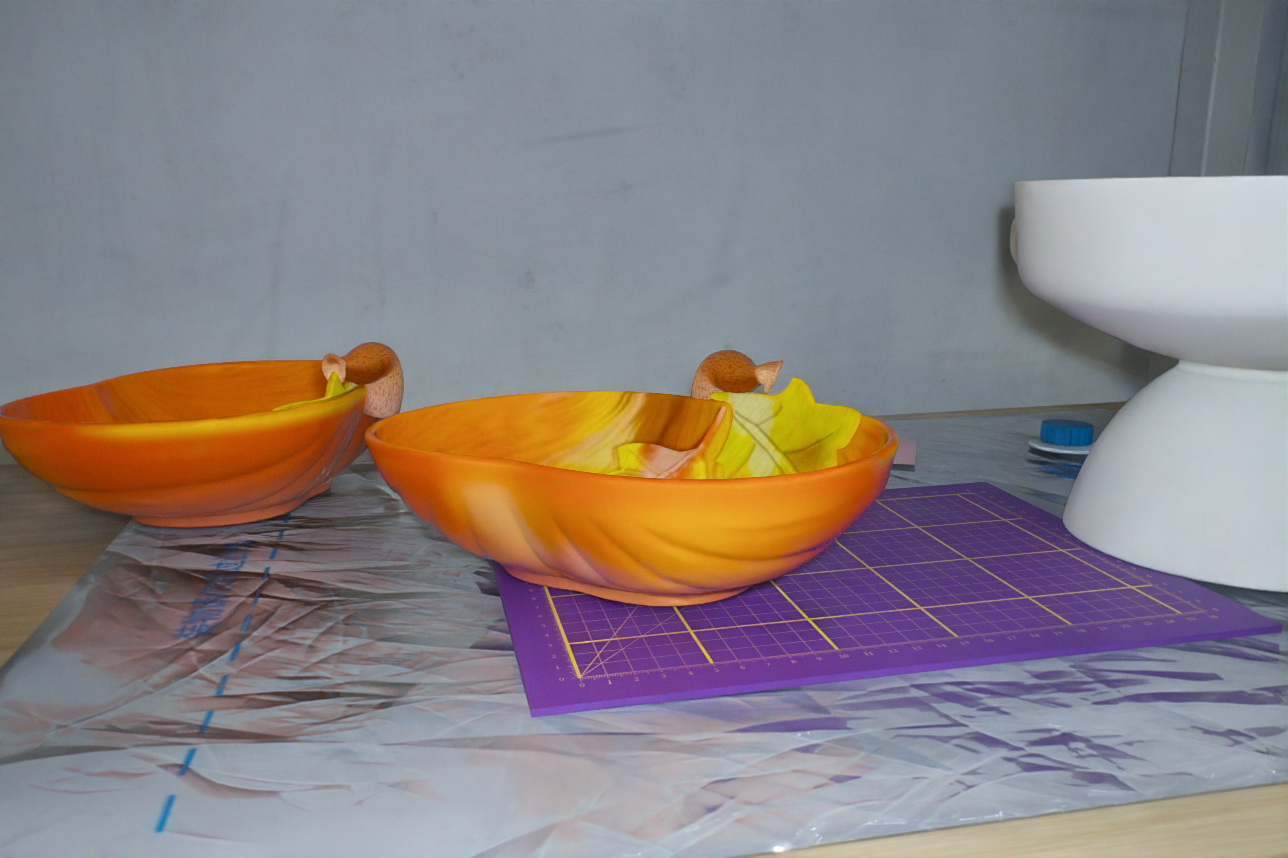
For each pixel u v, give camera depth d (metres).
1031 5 0.889
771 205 0.881
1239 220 0.403
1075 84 0.913
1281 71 0.924
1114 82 0.920
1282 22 0.940
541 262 0.852
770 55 0.853
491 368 0.863
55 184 0.768
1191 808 0.306
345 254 0.819
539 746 0.340
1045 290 0.491
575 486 0.385
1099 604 0.444
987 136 0.907
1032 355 0.963
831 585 0.467
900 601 0.449
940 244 0.920
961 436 0.760
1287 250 0.398
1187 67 0.867
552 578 0.458
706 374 0.542
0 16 0.738
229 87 0.777
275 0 0.771
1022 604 0.444
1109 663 0.396
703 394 0.544
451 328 0.849
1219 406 0.479
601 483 0.378
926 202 0.909
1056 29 0.898
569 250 0.855
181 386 0.689
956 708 0.364
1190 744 0.341
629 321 0.878
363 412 0.597
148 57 0.762
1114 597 0.451
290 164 0.797
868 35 0.866
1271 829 0.297
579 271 0.860
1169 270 0.424
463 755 0.338
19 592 0.484
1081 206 0.451
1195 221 0.412
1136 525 0.489
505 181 0.832
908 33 0.873
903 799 0.310
